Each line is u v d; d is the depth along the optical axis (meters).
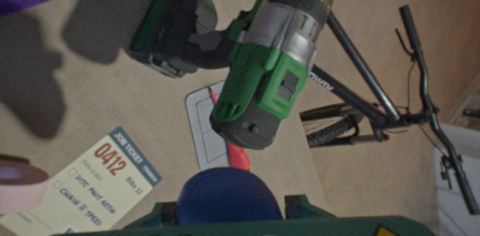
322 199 0.781
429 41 3.343
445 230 4.861
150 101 0.447
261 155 0.613
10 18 0.335
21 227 0.382
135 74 0.426
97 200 0.430
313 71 1.279
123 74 0.416
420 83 1.184
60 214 0.405
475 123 4.143
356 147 2.896
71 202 0.410
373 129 1.297
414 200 4.040
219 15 0.487
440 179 4.341
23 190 0.312
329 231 0.173
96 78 0.397
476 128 4.080
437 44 3.477
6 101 0.347
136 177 0.458
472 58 4.215
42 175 0.345
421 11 3.094
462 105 4.104
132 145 0.444
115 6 0.393
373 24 2.637
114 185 0.440
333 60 2.410
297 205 0.220
